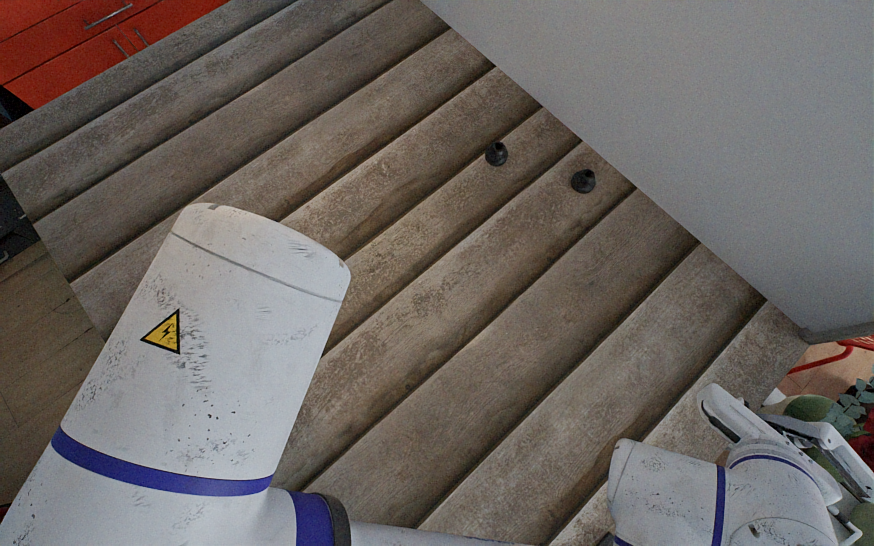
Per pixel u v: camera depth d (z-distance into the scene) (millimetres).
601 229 1123
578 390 985
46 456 212
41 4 1518
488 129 1226
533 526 892
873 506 1101
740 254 1037
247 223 244
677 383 993
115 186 1153
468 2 1215
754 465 533
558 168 1184
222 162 1181
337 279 279
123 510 197
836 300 914
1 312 1933
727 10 719
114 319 1031
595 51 983
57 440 213
